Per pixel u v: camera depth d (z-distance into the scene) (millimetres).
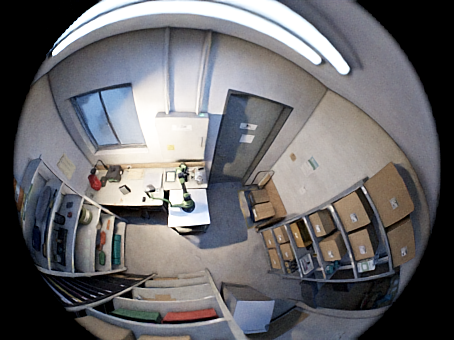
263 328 531
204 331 228
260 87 958
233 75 830
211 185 2563
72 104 488
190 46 563
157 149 1324
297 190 1668
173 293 694
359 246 498
